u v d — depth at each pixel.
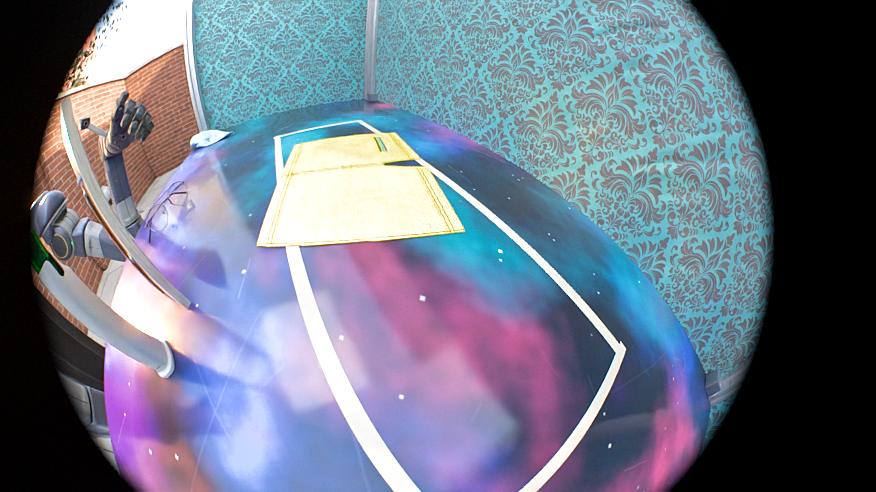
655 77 0.082
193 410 0.068
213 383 0.093
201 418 0.067
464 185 0.318
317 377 0.120
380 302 0.171
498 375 0.128
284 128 0.515
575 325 0.154
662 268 0.165
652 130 0.132
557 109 0.276
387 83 0.723
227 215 0.232
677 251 0.134
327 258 0.199
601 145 0.230
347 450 0.084
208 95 0.467
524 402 0.109
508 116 0.378
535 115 0.322
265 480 0.050
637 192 0.194
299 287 0.172
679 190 0.117
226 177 0.308
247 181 0.296
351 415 0.104
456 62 0.419
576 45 0.173
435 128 0.540
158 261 0.157
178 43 0.894
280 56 0.540
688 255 0.112
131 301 0.104
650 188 0.169
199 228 0.209
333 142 0.412
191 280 0.153
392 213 0.251
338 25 0.554
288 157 0.361
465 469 0.075
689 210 0.104
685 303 0.112
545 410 0.100
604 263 0.217
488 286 0.188
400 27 0.508
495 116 0.406
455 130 0.534
